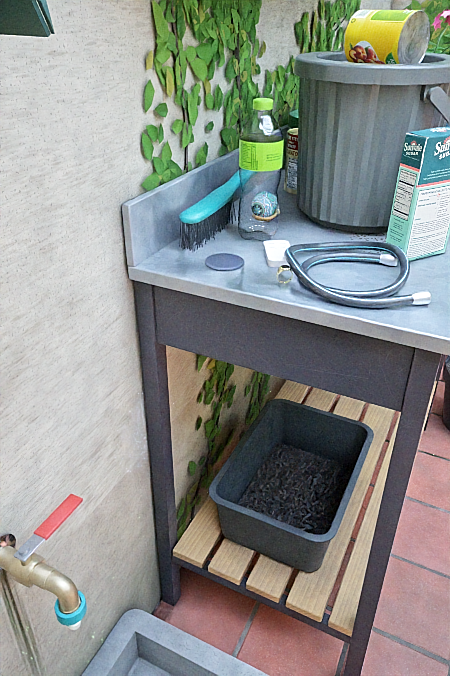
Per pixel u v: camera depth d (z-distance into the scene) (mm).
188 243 820
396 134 792
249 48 964
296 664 1111
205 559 1096
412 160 726
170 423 965
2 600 720
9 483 676
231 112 958
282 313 701
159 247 824
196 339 808
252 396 1480
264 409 1287
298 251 795
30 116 568
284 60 1126
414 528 1396
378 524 817
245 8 914
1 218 566
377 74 741
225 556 1098
